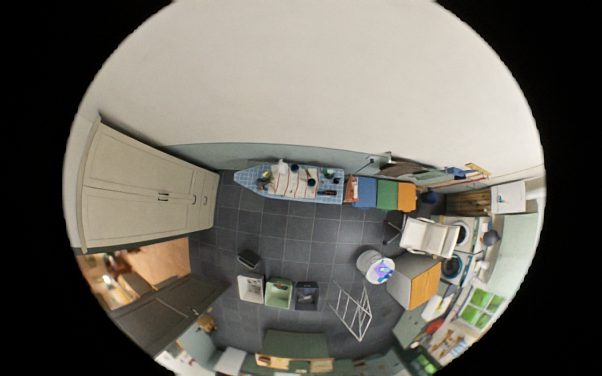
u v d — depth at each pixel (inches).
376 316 70.65
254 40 8.66
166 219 43.44
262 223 83.37
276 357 35.96
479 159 21.77
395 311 70.48
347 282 77.17
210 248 80.38
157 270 74.40
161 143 38.05
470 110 10.06
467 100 8.76
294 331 68.78
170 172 45.20
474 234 39.28
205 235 81.72
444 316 34.76
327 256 80.26
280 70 14.11
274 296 75.41
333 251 80.72
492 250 27.01
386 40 6.81
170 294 40.95
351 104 20.06
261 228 82.91
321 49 10.23
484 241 32.70
